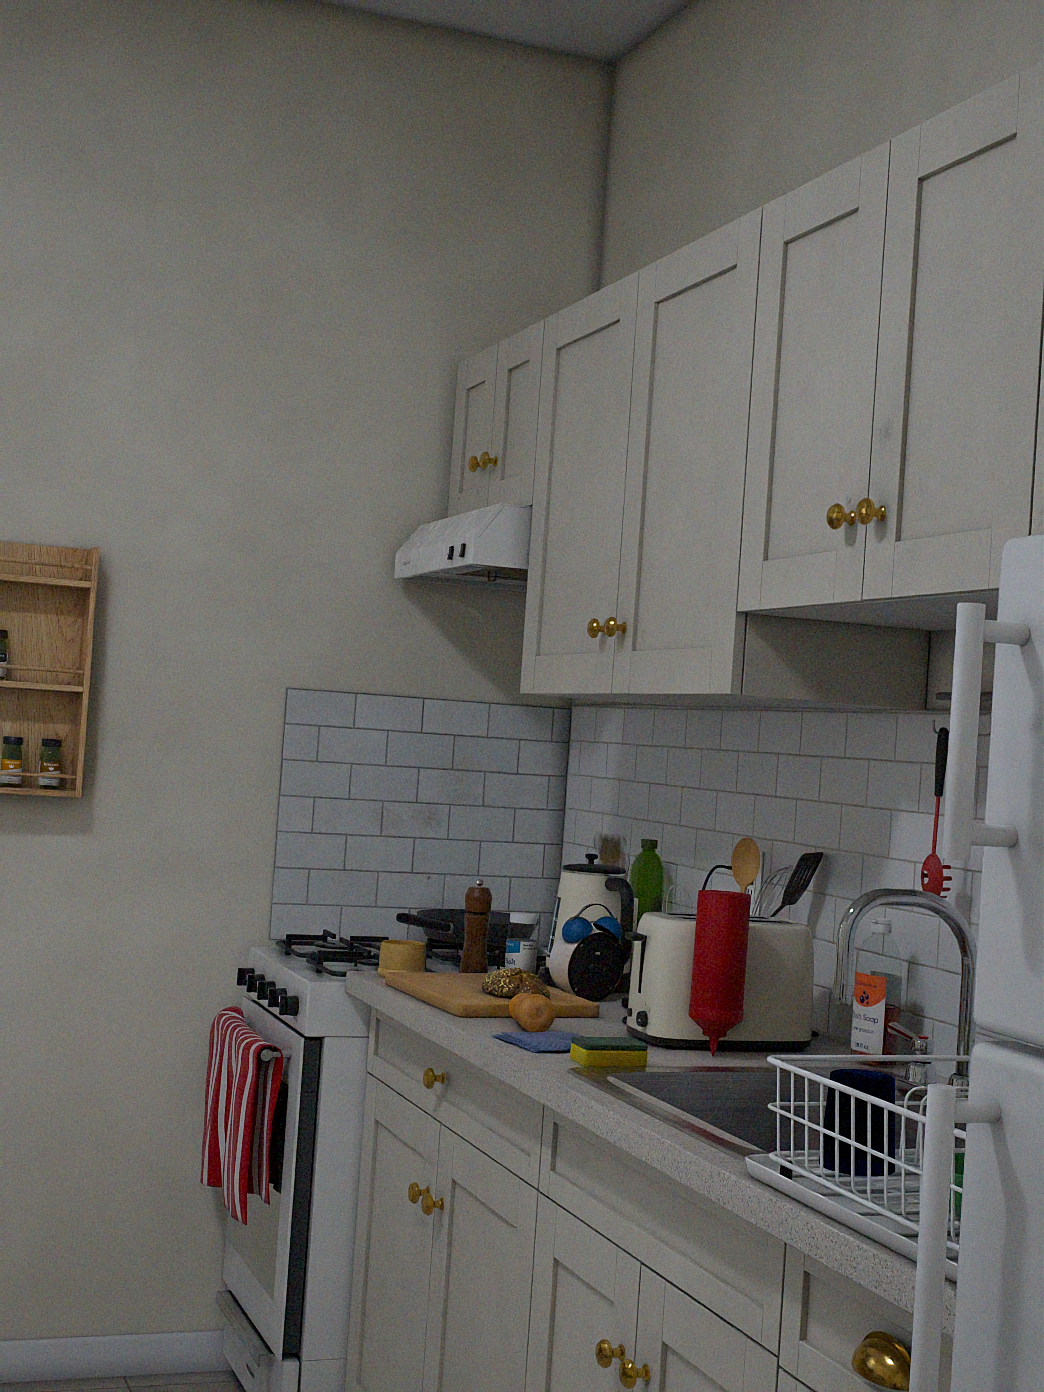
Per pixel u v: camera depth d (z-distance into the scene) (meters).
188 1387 3.781
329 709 3.976
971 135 2.230
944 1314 1.596
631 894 3.324
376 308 4.017
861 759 2.978
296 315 3.955
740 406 2.753
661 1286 2.223
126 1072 3.829
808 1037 2.840
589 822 4.002
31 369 3.763
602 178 4.202
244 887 3.915
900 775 2.868
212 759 3.892
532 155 4.143
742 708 3.374
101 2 3.813
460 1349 2.879
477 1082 2.894
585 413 3.348
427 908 4.054
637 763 3.790
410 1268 3.135
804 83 3.348
